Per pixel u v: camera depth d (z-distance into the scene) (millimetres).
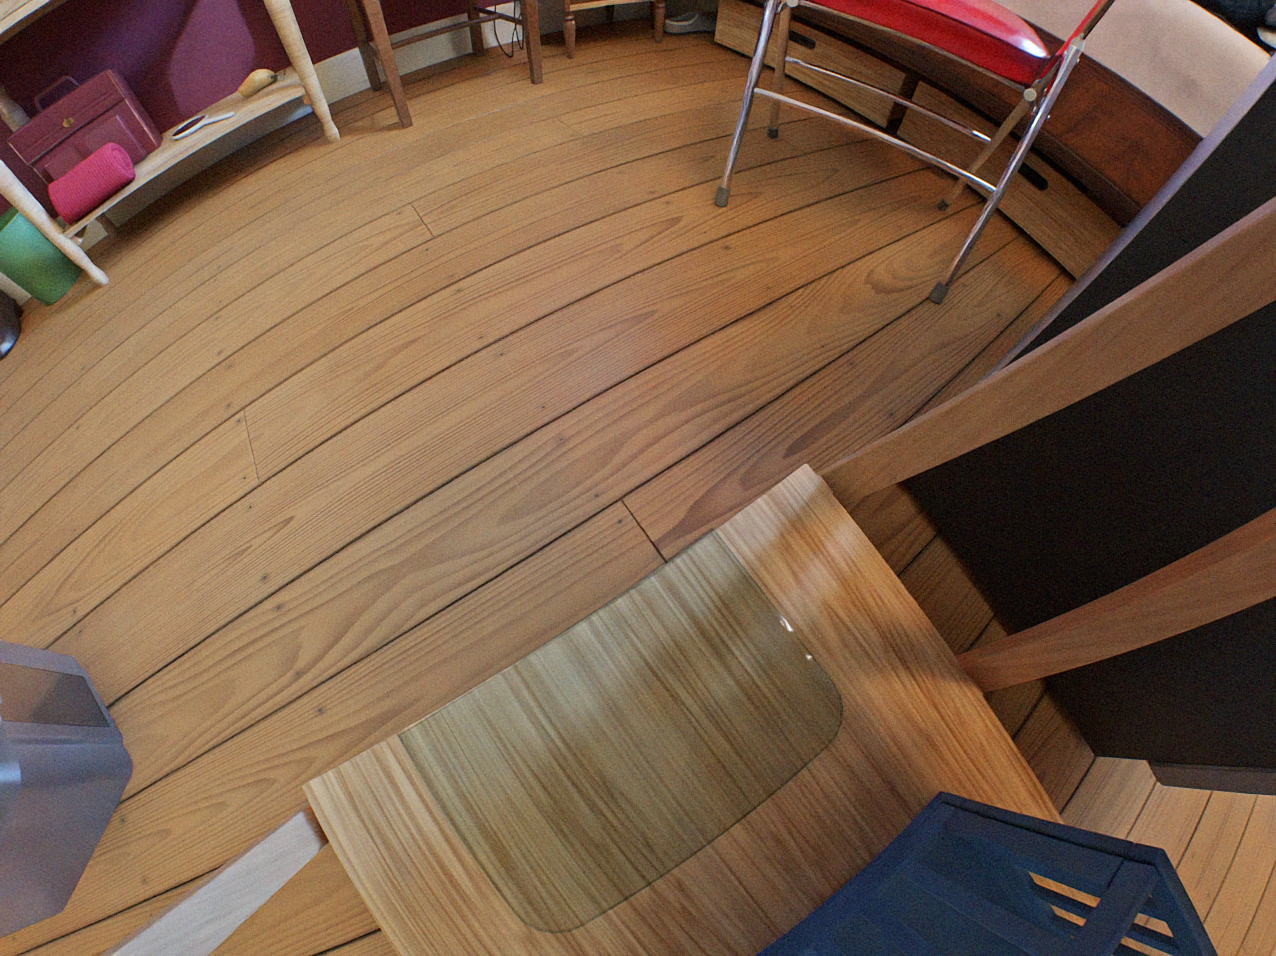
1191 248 158
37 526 504
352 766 251
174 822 354
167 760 387
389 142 923
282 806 385
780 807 246
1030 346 306
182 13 618
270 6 585
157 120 779
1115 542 295
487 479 557
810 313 677
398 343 646
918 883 180
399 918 208
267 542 516
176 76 730
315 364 633
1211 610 112
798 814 244
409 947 200
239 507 535
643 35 1259
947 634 477
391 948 327
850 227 781
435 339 647
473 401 603
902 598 302
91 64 550
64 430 589
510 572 512
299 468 561
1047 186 756
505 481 557
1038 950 95
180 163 909
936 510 506
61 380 644
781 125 957
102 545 500
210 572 495
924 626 293
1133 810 350
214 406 604
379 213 790
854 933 199
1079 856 118
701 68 1114
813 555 316
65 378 646
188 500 537
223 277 737
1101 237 658
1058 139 589
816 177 853
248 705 430
